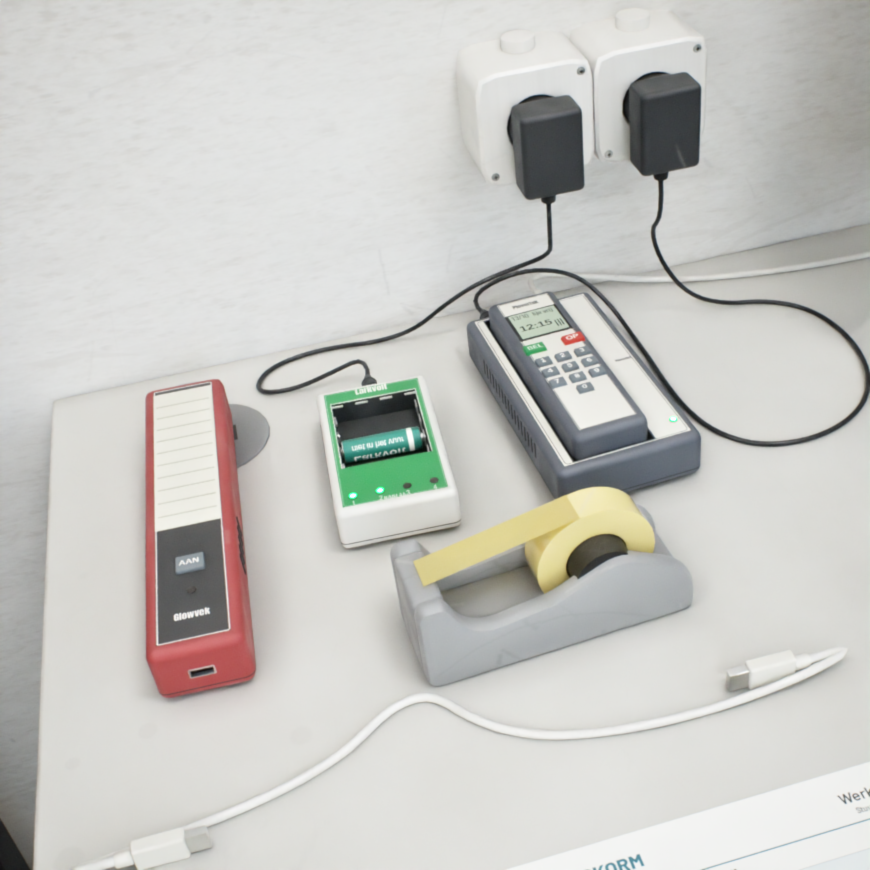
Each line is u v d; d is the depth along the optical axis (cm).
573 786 56.8
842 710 58.6
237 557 66.2
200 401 77.2
